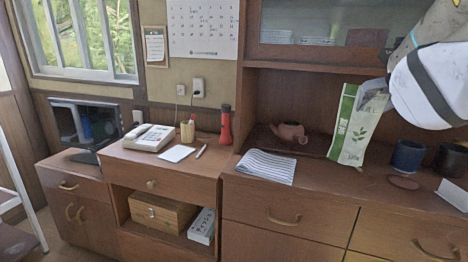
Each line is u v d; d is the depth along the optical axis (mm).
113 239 1216
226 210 750
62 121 1228
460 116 220
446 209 550
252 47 684
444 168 687
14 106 1472
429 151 875
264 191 677
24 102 1521
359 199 583
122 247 1166
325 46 623
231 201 730
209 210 1207
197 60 1100
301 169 715
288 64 646
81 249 1401
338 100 954
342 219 631
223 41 1021
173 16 1050
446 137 880
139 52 1175
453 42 222
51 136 1659
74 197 1185
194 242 1064
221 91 1120
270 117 1074
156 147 954
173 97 1217
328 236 666
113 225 1168
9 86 1430
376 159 796
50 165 1183
